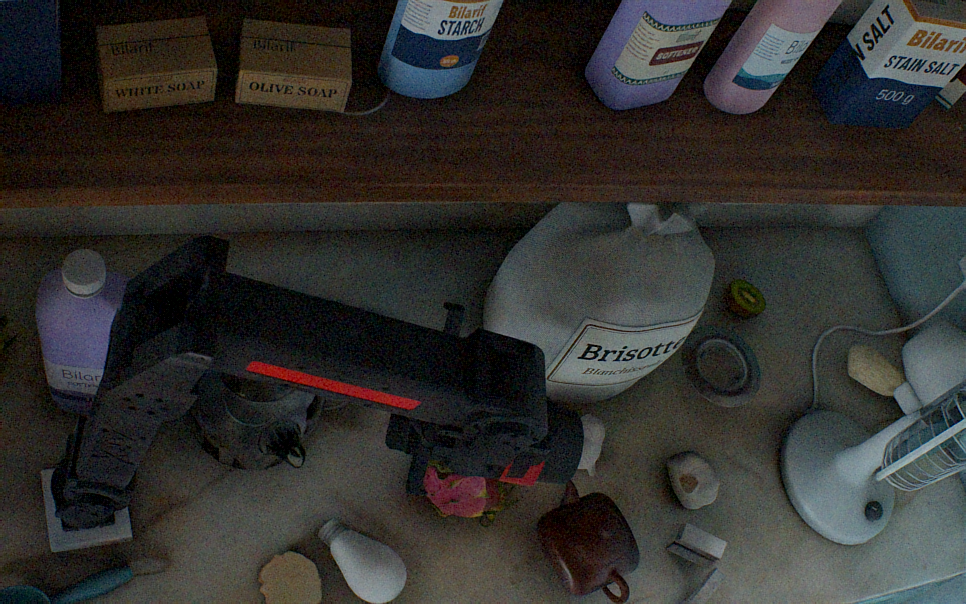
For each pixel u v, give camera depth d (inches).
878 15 34.70
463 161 31.70
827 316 54.02
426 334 27.14
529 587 41.61
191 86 29.36
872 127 38.60
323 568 39.72
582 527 40.59
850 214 56.70
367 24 33.70
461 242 49.80
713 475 44.39
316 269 46.79
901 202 37.75
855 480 46.44
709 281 42.41
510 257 44.00
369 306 46.55
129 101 28.96
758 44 33.33
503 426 27.52
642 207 38.51
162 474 39.86
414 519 41.85
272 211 45.61
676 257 41.14
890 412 51.81
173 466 40.16
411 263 48.38
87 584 35.88
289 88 30.17
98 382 37.43
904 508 48.83
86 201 28.04
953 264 51.44
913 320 54.62
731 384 48.91
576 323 40.83
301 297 25.69
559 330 41.38
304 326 25.33
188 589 37.77
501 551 42.13
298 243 47.25
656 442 46.92
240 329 24.36
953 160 39.20
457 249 49.52
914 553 47.57
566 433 30.79
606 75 33.86
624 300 40.08
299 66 29.94
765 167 35.46
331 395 26.53
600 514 41.10
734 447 47.95
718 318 51.77
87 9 30.88
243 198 29.52
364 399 26.76
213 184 28.78
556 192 32.53
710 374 49.73
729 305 51.77
